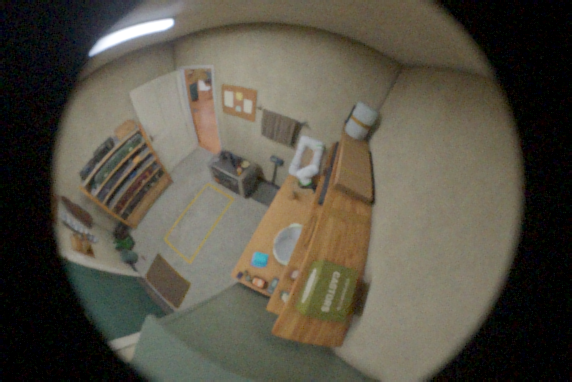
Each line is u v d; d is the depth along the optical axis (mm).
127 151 1050
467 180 151
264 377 91
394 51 443
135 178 1337
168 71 1257
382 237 464
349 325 314
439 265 164
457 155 195
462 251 115
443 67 188
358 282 422
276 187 2734
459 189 176
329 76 1019
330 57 867
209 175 2606
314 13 370
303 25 677
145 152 1417
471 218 118
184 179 2409
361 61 778
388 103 845
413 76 469
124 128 892
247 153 2368
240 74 1287
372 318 257
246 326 314
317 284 322
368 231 567
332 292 312
